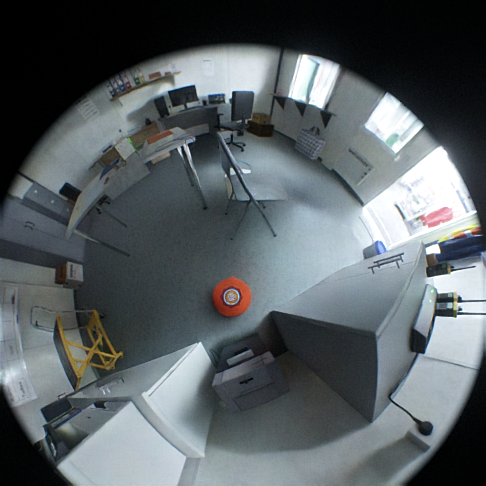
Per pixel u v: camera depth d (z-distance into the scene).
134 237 1.039
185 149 0.386
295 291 0.996
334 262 1.015
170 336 0.971
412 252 0.178
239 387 0.448
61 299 0.689
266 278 1.003
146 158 0.304
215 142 1.186
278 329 0.959
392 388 0.114
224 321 0.981
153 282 1.003
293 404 0.391
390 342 0.125
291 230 1.034
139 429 0.176
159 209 1.061
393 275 0.206
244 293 0.878
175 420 0.286
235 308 0.866
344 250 1.026
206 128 1.055
